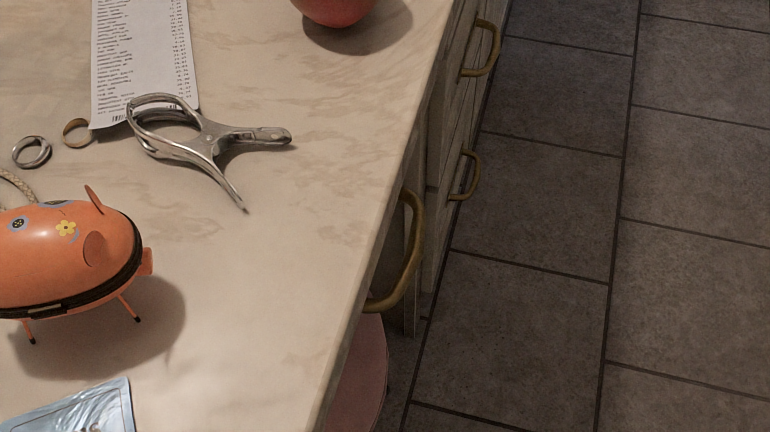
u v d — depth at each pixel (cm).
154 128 41.8
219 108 42.6
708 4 171.3
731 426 113.9
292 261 36.4
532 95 155.8
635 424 114.5
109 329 34.5
